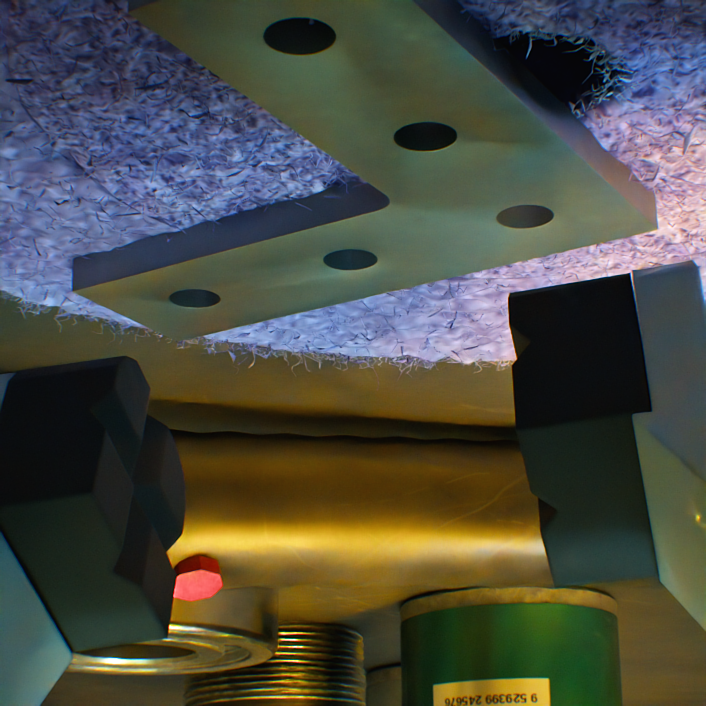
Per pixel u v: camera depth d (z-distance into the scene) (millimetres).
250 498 280
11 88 138
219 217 164
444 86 130
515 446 306
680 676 646
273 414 299
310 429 309
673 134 147
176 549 277
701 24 128
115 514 120
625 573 120
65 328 254
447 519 292
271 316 180
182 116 143
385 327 194
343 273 168
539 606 452
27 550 120
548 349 115
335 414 300
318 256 164
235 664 453
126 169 153
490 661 448
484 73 129
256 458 285
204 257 164
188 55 125
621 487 114
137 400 129
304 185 157
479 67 128
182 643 417
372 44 124
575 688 448
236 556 281
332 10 119
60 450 120
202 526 278
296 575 288
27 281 179
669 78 138
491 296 185
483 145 141
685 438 105
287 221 159
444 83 130
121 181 156
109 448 121
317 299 175
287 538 283
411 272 168
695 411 107
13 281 179
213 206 161
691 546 110
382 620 510
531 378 114
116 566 122
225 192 157
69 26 129
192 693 513
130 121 143
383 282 171
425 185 148
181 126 145
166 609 128
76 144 148
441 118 136
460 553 294
